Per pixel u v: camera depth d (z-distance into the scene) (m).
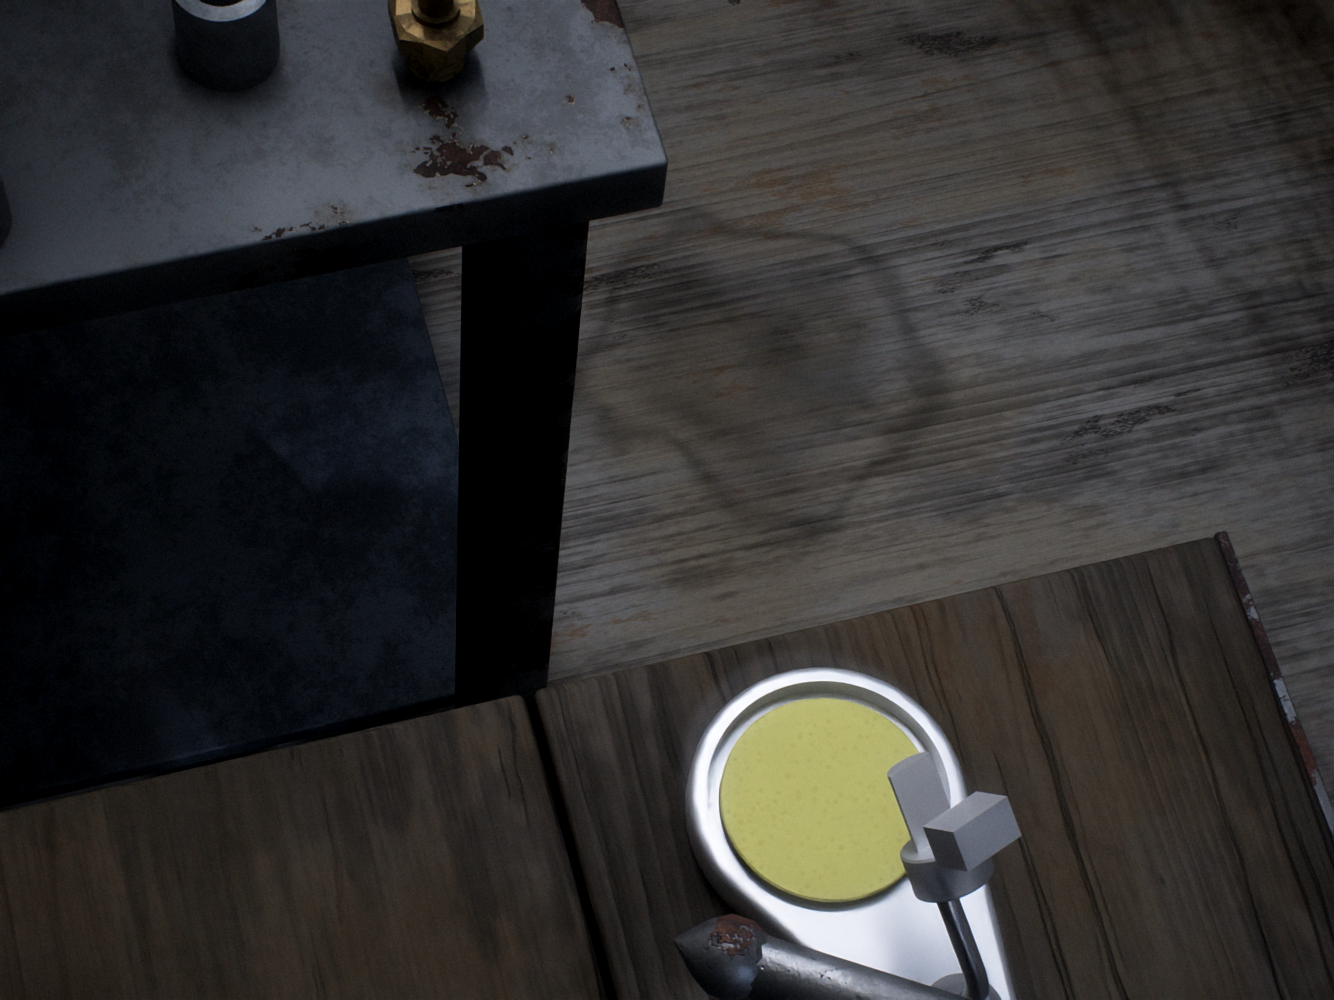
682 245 1.934
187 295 1.005
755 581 1.835
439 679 1.569
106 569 1.582
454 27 0.994
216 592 1.581
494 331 1.130
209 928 0.783
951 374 1.908
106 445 1.613
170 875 0.788
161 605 1.575
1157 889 0.808
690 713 0.819
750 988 0.504
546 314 1.129
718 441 1.875
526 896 0.793
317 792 0.801
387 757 0.807
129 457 1.611
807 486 1.866
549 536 1.315
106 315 1.003
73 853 0.788
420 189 1.001
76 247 0.981
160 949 0.779
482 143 1.011
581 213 1.028
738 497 1.859
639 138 1.016
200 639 1.569
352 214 0.995
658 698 0.820
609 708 0.818
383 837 0.797
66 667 1.556
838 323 1.918
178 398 1.628
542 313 1.127
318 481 1.613
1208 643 0.840
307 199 0.996
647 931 0.791
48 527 1.589
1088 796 0.818
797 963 0.503
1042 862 0.808
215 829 0.794
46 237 0.982
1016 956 0.796
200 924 0.783
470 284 1.138
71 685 1.552
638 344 1.900
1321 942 0.805
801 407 1.890
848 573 1.842
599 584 1.826
